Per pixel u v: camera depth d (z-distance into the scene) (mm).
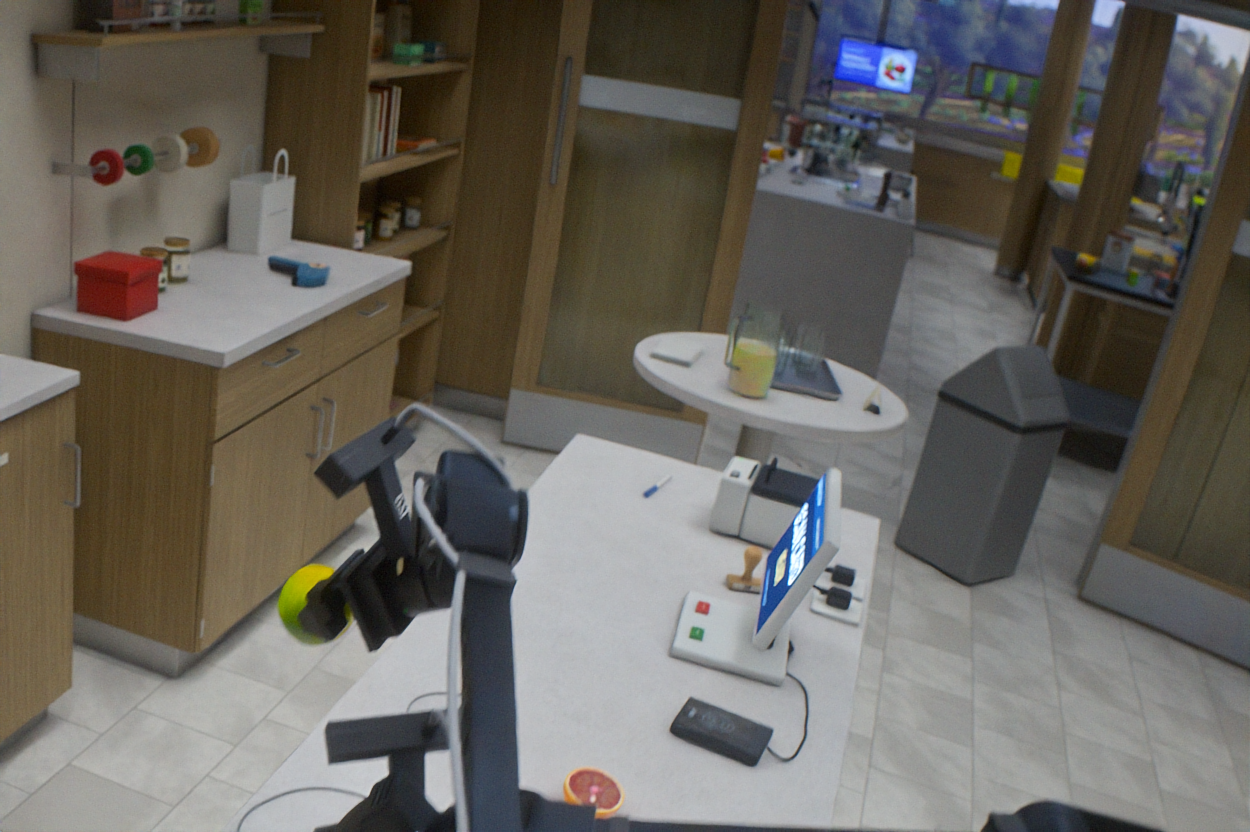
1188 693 3490
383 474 1037
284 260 3552
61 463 2805
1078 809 766
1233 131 3163
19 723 3006
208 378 2932
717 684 1698
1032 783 3058
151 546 3250
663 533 2119
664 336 3204
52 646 3024
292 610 1125
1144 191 5635
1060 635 3793
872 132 7201
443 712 996
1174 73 8930
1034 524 4613
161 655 3408
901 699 3414
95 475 3247
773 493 2034
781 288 5912
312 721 3260
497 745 802
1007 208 10072
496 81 4553
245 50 3587
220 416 2990
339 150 3733
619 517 2168
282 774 1503
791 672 1731
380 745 992
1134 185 5690
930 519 4159
